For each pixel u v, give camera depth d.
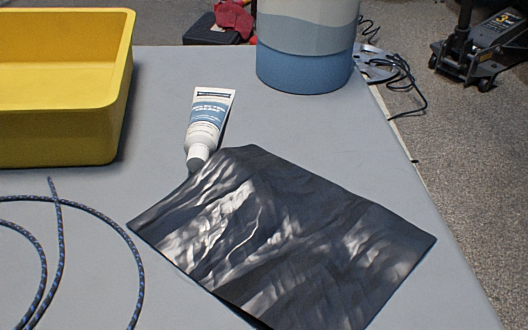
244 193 0.431
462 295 0.371
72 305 0.351
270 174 0.457
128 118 0.539
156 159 0.485
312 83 0.584
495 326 0.351
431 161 1.757
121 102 0.512
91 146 0.455
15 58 0.607
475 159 1.777
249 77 0.623
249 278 0.367
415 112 2.012
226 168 0.449
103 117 0.439
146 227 0.408
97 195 0.441
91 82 0.589
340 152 0.506
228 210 0.421
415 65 2.343
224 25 2.387
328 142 0.519
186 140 0.471
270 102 0.578
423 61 2.379
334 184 0.461
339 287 0.360
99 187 0.450
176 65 0.640
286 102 0.579
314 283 0.360
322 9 0.533
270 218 0.412
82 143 0.452
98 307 0.351
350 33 0.571
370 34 2.607
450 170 1.721
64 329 0.336
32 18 0.584
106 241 0.399
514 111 2.048
